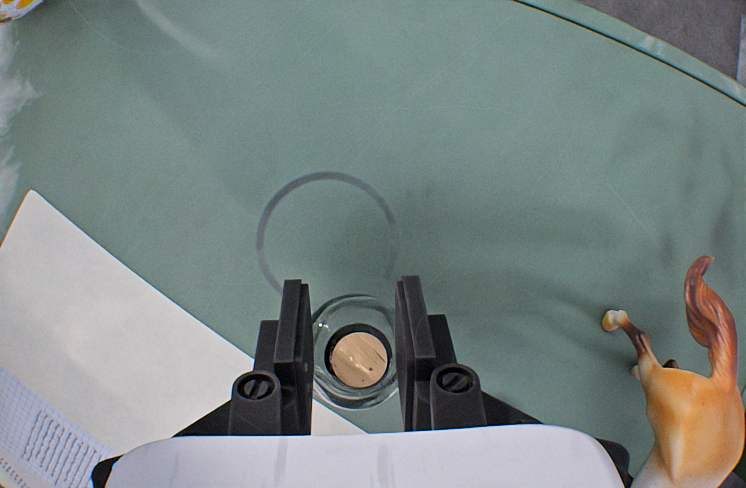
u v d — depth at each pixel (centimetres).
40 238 29.8
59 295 30.4
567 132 32.2
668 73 32.3
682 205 33.7
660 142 32.9
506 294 33.3
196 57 29.4
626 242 33.6
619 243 33.6
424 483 9.5
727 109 33.1
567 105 31.9
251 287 31.7
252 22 29.4
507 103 31.6
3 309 30.1
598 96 32.0
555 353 34.2
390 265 32.3
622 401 35.4
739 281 35.2
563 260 33.3
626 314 32.1
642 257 33.9
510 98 31.5
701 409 23.1
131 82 29.2
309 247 31.7
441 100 31.2
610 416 35.5
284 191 31.0
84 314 30.7
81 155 29.5
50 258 30.0
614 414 35.5
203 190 30.6
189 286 31.3
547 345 34.1
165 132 29.8
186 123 29.9
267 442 10.3
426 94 31.0
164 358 31.7
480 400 13.2
